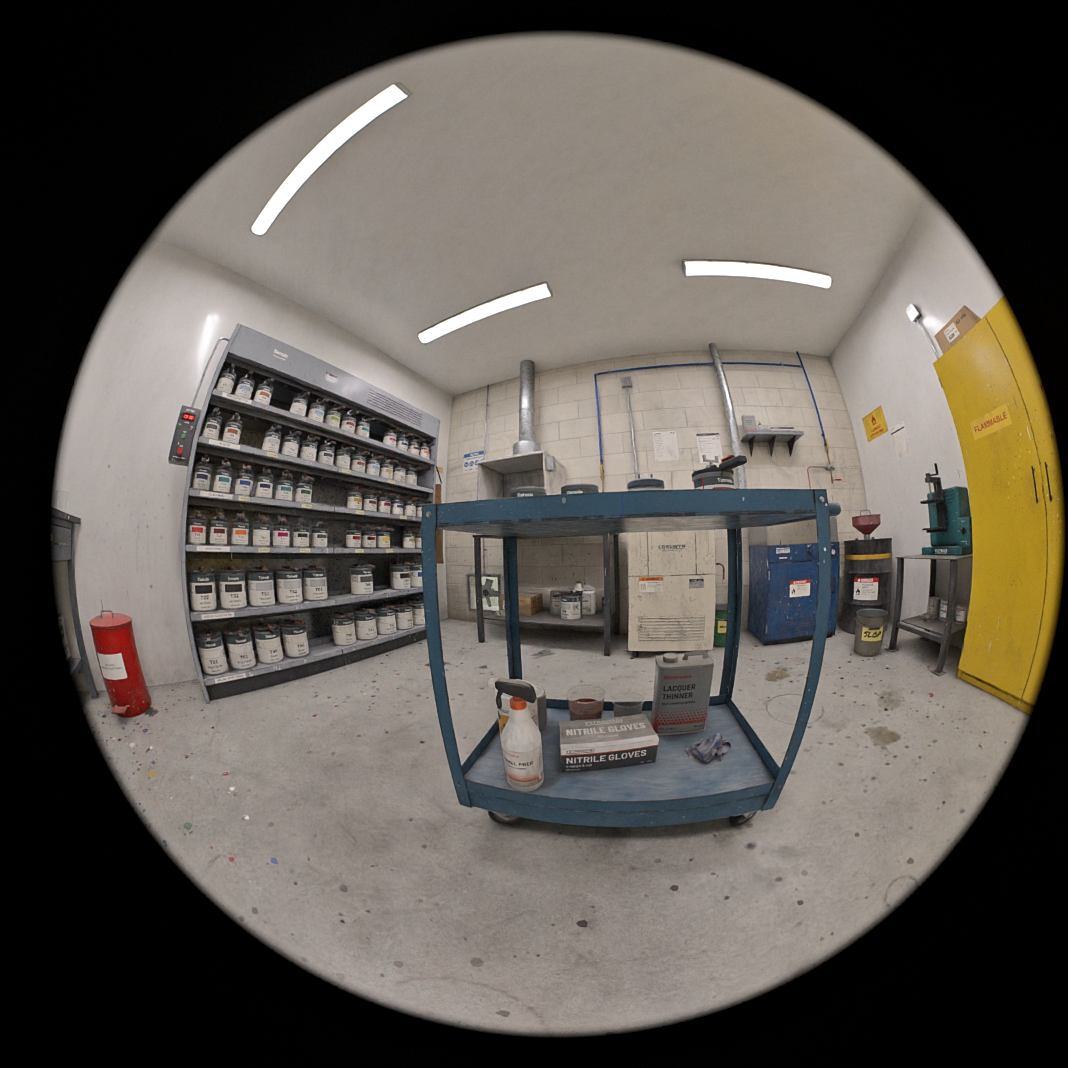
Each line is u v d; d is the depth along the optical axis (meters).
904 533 1.163
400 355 2.228
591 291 1.675
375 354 2.029
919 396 0.739
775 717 0.839
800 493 0.385
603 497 0.453
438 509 0.509
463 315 1.801
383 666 1.559
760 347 2.018
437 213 0.853
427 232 0.980
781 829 0.310
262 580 1.003
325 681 1.181
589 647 2.108
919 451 0.888
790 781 0.470
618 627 2.389
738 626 0.782
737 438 2.050
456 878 0.298
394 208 0.718
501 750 0.651
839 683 0.880
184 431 0.490
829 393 1.806
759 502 0.402
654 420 2.424
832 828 0.214
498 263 1.361
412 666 1.629
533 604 2.394
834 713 0.688
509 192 0.792
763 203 0.572
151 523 0.435
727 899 0.171
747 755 0.499
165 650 0.424
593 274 1.497
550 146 0.487
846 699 0.734
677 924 0.146
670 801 0.392
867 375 1.277
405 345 2.097
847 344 1.389
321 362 1.243
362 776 0.585
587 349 2.444
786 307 1.391
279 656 1.030
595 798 0.461
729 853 0.307
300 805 0.342
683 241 1.085
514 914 0.214
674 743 0.634
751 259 1.061
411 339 2.033
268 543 1.066
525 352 2.472
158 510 0.483
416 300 1.576
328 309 1.343
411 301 1.573
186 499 0.556
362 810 0.438
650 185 0.702
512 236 1.137
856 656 1.052
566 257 1.341
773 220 0.665
